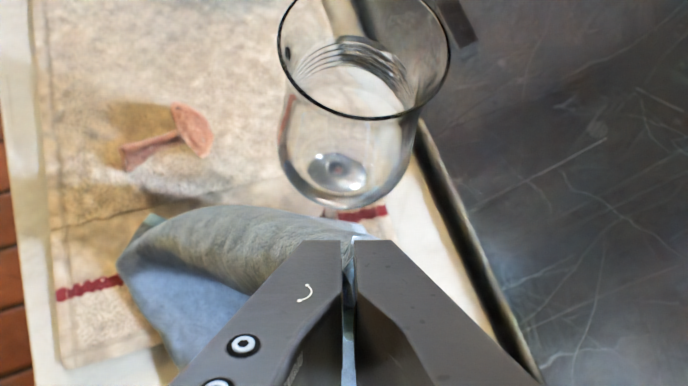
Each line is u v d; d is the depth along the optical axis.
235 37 0.339
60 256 0.272
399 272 0.096
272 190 0.299
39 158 0.297
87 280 0.268
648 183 0.260
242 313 0.084
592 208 0.268
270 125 0.316
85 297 0.265
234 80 0.326
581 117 0.279
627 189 0.263
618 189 0.265
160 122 0.309
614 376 0.248
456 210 0.302
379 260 0.101
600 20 0.287
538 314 0.266
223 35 0.339
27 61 0.322
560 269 0.267
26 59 0.322
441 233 0.304
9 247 1.164
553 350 0.260
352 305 0.097
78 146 0.298
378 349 0.089
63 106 0.307
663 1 0.276
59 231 0.277
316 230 0.142
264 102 0.322
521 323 0.269
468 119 0.303
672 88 0.266
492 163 0.292
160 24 0.338
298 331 0.080
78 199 0.285
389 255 0.102
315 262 0.100
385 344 0.086
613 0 0.286
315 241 0.108
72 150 0.296
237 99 0.321
